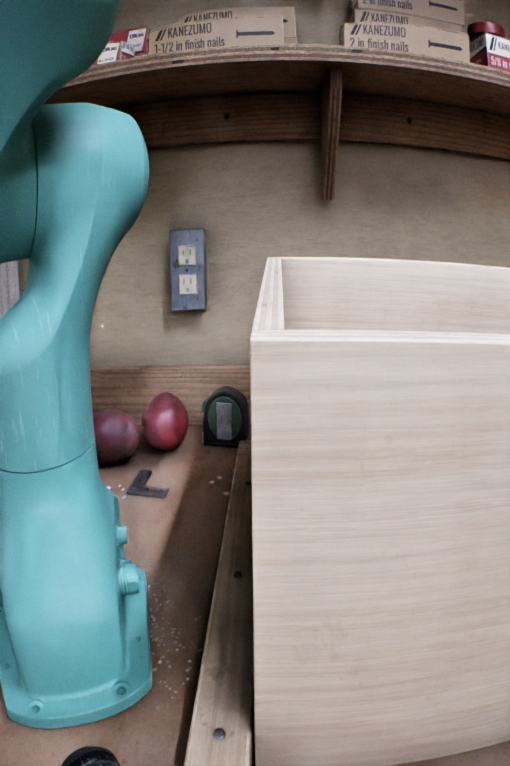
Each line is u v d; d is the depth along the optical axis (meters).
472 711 0.290
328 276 0.607
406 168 0.810
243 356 0.911
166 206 0.860
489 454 0.247
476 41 0.596
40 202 0.355
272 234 0.858
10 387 0.371
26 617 0.349
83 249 0.385
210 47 0.593
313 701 0.293
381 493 0.256
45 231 0.372
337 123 0.667
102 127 0.383
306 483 0.258
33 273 0.414
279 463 0.257
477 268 0.587
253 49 0.589
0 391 0.372
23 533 0.383
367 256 0.852
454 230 0.826
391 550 0.264
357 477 0.255
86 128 0.373
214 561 0.548
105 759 0.267
